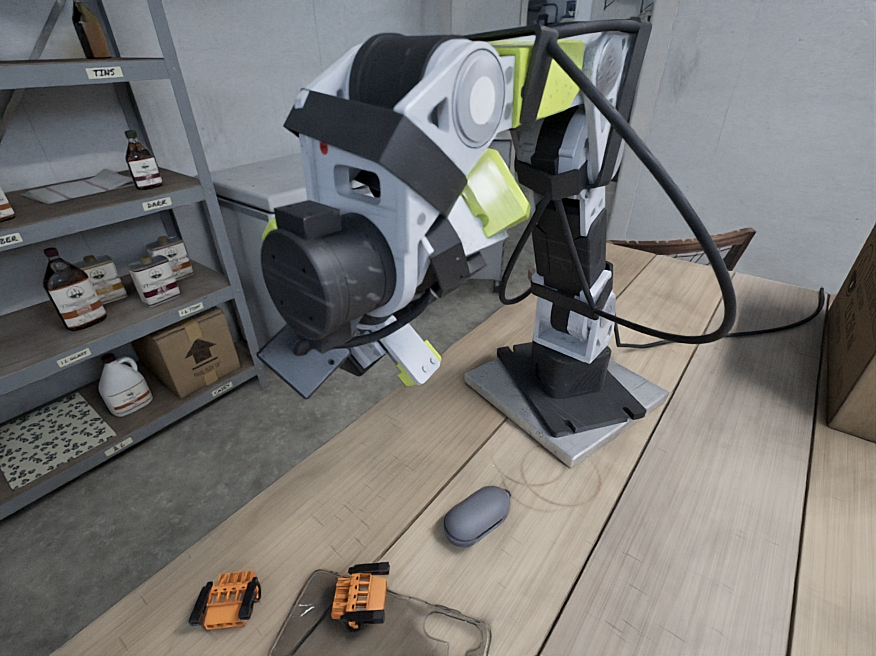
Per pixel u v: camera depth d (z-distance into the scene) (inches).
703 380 25.07
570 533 17.42
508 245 131.87
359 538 17.36
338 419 71.89
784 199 75.50
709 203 82.53
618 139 13.91
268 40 76.63
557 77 10.76
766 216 78.06
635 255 39.62
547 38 9.44
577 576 16.09
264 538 17.42
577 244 16.75
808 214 74.41
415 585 15.83
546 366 22.31
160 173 64.20
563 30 9.77
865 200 69.40
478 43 7.94
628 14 189.15
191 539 54.77
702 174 81.22
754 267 82.53
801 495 18.71
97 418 64.80
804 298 32.73
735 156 77.08
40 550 53.84
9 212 47.48
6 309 61.06
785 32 66.83
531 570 16.22
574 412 21.59
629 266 37.72
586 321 19.79
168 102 68.04
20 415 65.69
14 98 54.92
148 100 65.96
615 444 21.20
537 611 15.06
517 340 28.66
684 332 29.17
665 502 18.52
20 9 53.04
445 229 9.16
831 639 14.24
